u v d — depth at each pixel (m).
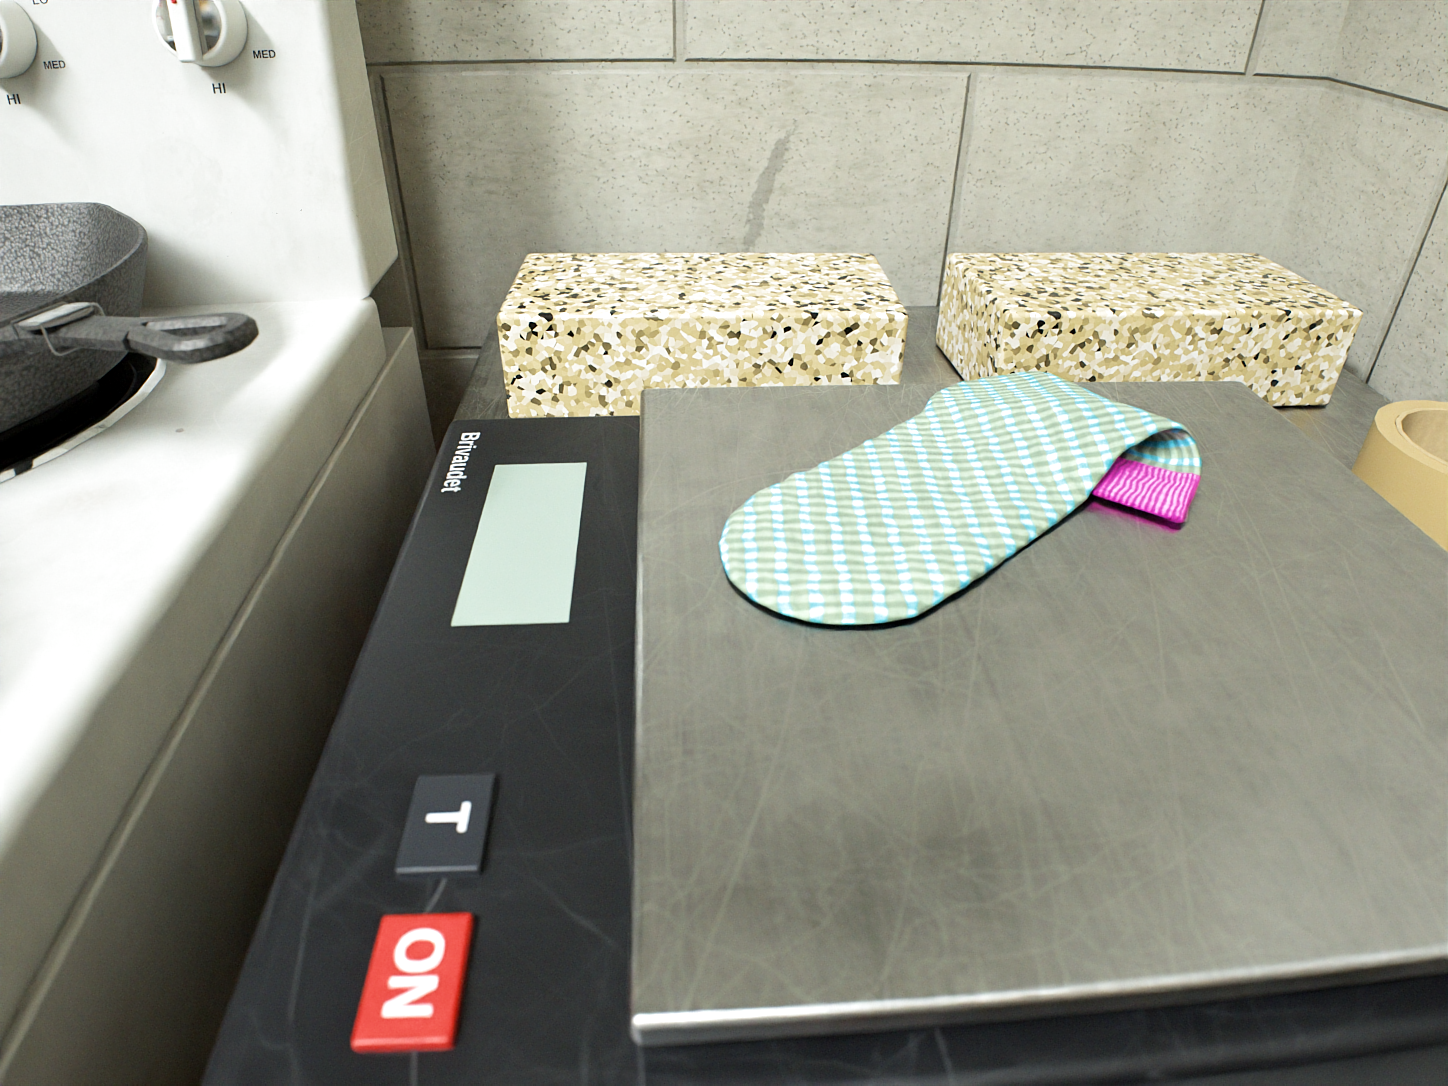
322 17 0.439
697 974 0.188
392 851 0.233
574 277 0.542
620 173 0.634
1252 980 0.187
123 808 0.260
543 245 0.660
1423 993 0.200
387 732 0.267
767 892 0.204
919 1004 0.183
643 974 0.188
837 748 0.241
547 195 0.640
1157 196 0.666
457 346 0.699
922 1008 0.183
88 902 0.242
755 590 0.291
